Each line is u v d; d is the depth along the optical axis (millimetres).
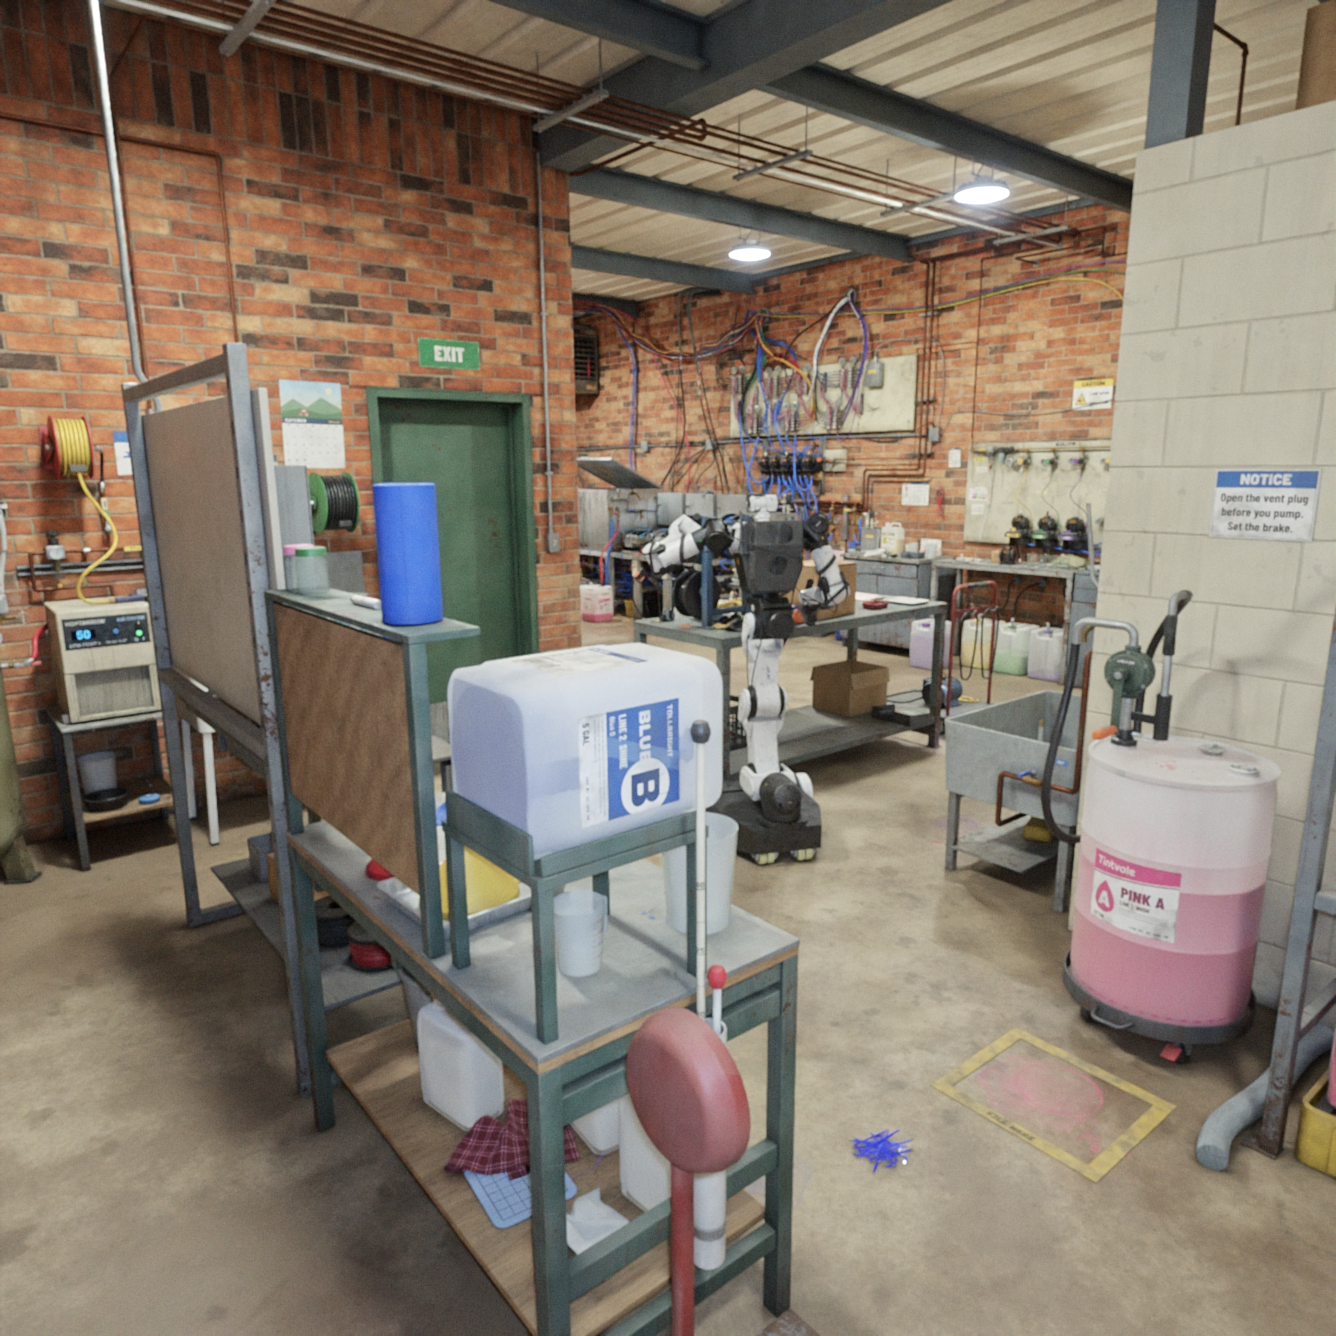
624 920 1781
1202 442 2815
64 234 3976
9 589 4051
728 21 4040
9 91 3790
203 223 4292
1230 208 2674
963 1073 2587
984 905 3575
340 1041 2757
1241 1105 2356
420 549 1598
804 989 3011
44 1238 2057
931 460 8288
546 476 5625
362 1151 2312
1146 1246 2012
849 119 4809
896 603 5422
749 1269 1963
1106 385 7017
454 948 1608
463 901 1593
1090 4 4053
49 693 4203
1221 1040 2540
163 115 4130
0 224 3838
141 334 4142
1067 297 7156
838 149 5811
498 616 5745
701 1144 1171
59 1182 2219
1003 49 4430
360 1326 1839
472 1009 1528
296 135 4477
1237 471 2749
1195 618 2899
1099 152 5907
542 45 4348
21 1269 1977
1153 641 2880
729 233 7881
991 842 3885
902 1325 1832
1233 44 4447
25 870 3844
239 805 4708
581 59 4501
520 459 5541
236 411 2141
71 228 3988
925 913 3515
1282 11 4079
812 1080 2565
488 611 5696
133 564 4311
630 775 1439
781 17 3817
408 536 1585
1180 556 2908
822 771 5159
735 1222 1808
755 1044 2727
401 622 1615
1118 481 3024
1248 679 2806
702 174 6285
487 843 1446
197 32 4161
